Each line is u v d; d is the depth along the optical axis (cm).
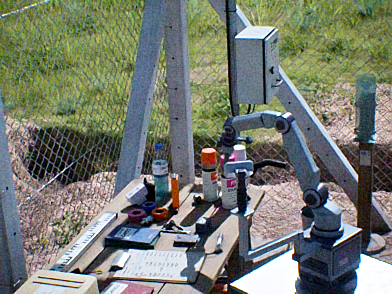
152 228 307.8
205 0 1236.2
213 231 302.3
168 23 461.6
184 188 344.5
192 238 293.8
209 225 303.4
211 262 278.7
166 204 329.1
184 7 463.3
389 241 450.7
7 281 294.4
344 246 280.9
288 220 484.4
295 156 282.4
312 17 1030.7
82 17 1113.4
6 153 284.8
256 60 376.6
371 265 304.2
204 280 266.9
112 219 314.2
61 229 477.9
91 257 287.3
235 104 400.4
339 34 952.1
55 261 285.9
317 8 1076.6
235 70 381.9
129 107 417.3
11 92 812.5
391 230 463.1
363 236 443.5
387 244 447.3
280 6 1129.1
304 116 454.9
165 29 463.5
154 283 266.7
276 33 391.3
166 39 465.5
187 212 320.3
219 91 742.7
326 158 459.6
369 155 425.6
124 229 302.1
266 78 378.1
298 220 483.7
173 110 480.5
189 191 341.0
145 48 424.3
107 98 743.2
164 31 464.4
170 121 483.8
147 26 427.8
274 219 486.9
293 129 279.9
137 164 409.7
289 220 484.3
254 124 289.3
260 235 466.9
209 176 325.0
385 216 467.5
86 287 224.6
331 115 666.8
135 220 313.4
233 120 293.9
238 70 381.4
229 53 390.8
